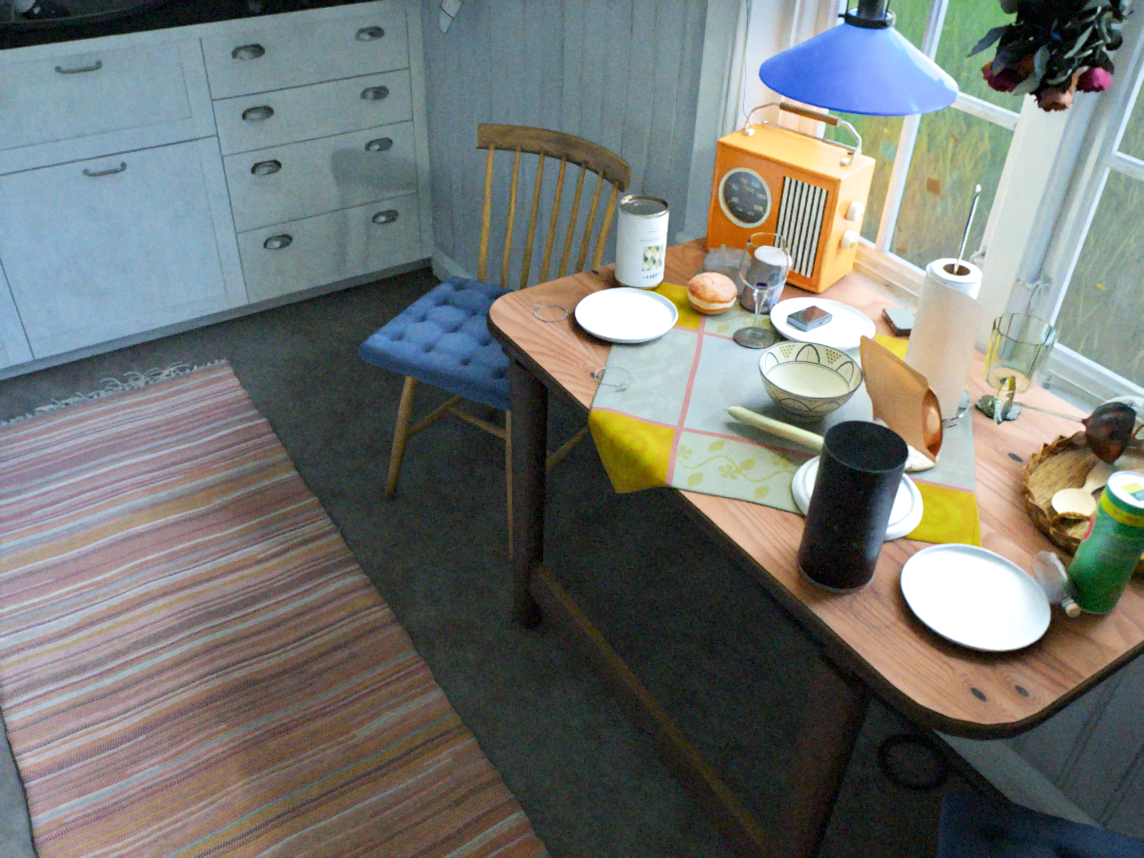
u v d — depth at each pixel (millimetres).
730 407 1577
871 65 1376
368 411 2854
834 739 1337
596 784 1932
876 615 1276
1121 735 1685
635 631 2238
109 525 2449
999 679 1200
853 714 1306
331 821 1849
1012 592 1305
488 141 2360
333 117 3014
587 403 1619
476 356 2177
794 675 2154
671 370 1700
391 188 3244
